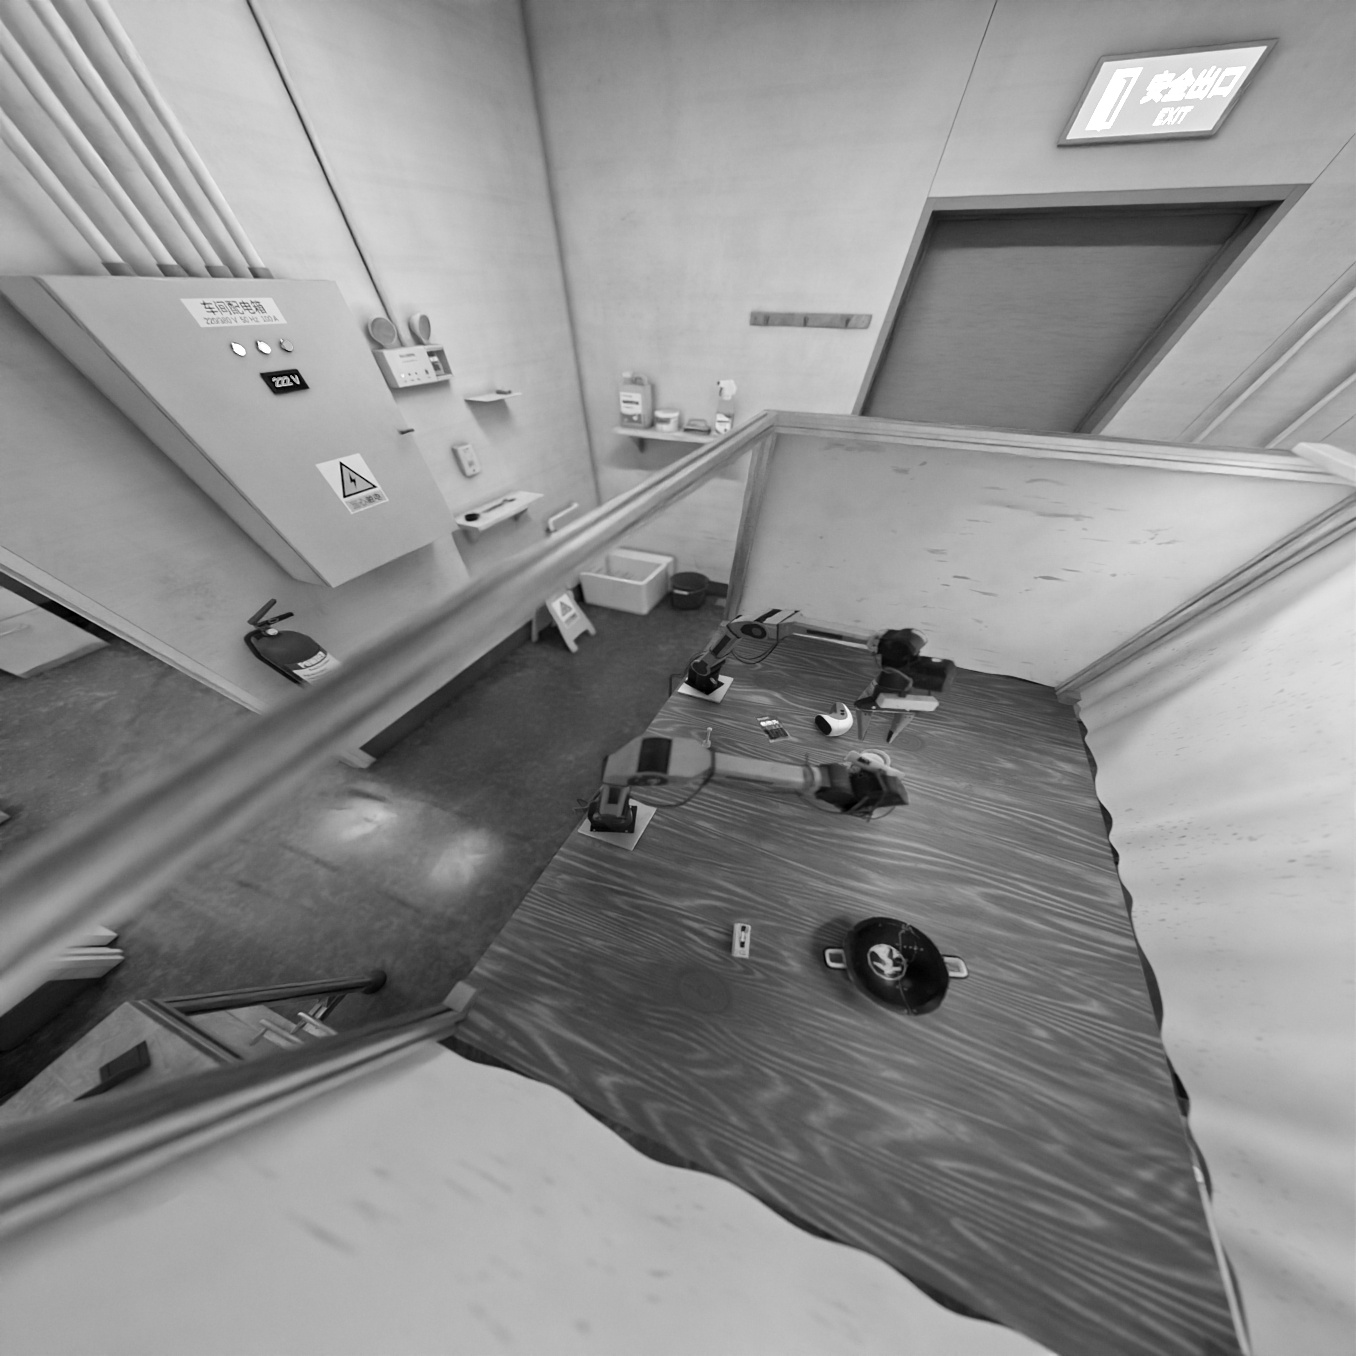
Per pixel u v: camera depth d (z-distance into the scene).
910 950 0.725
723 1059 0.647
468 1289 0.288
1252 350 1.366
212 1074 0.325
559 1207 0.403
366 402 1.215
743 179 1.432
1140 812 0.890
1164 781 0.855
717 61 1.261
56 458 0.901
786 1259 0.458
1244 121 1.074
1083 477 0.825
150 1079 0.679
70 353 0.846
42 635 2.372
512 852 1.688
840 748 1.087
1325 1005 0.536
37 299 0.757
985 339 1.667
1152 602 0.974
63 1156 0.225
